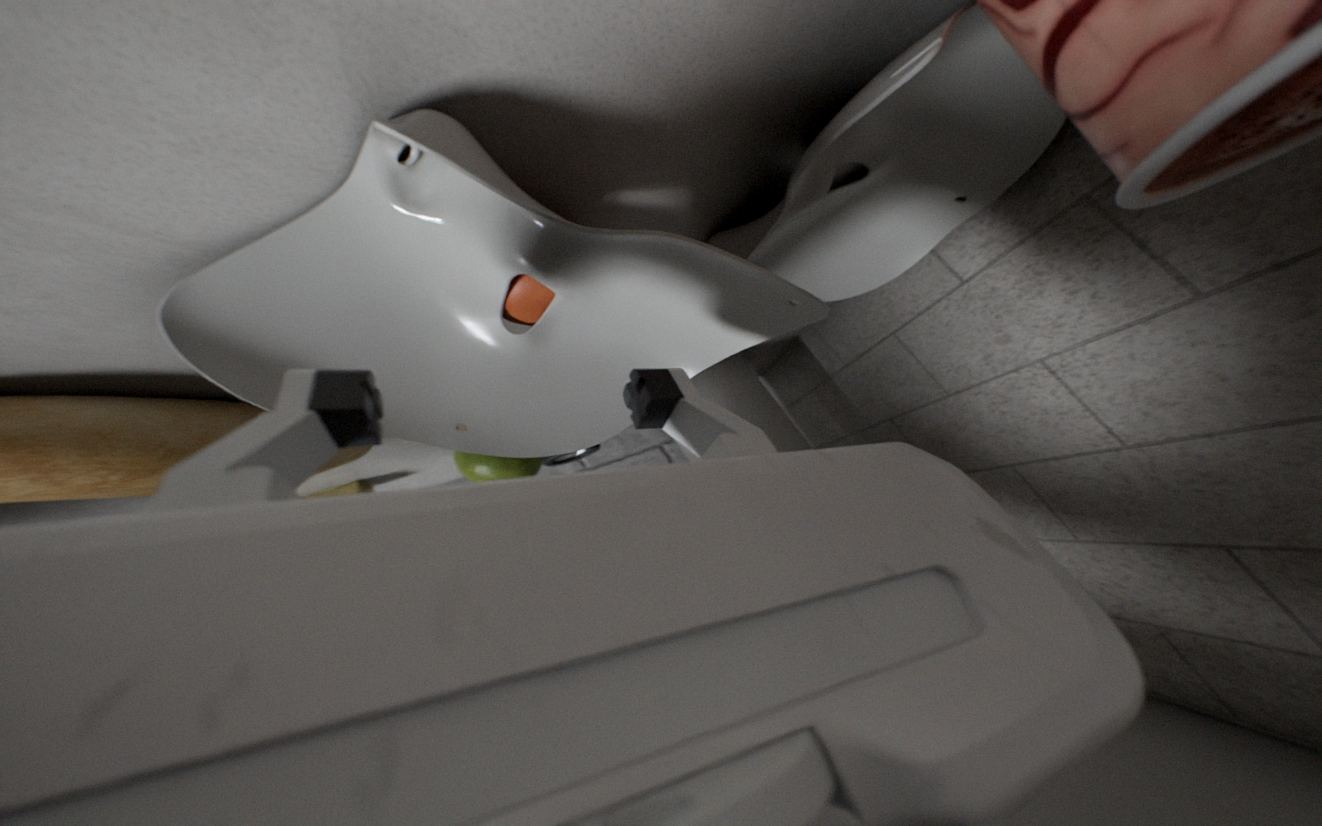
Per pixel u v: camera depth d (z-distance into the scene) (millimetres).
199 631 52
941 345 311
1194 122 75
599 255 138
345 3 88
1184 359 201
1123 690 69
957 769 53
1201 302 186
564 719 57
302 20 88
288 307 145
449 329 171
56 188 100
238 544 60
